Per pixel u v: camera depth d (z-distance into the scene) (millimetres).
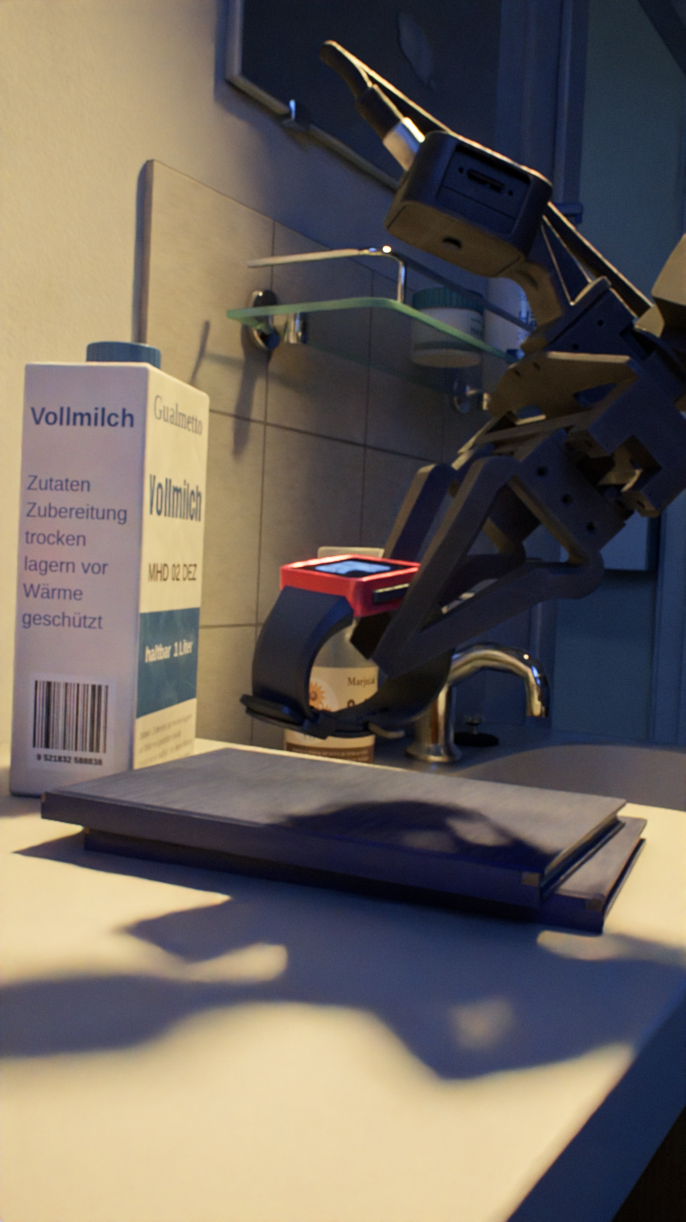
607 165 2473
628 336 393
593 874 380
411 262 745
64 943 321
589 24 2491
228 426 796
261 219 816
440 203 366
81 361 680
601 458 358
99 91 680
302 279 866
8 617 642
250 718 840
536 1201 212
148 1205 194
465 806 428
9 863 399
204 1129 221
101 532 494
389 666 374
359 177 946
